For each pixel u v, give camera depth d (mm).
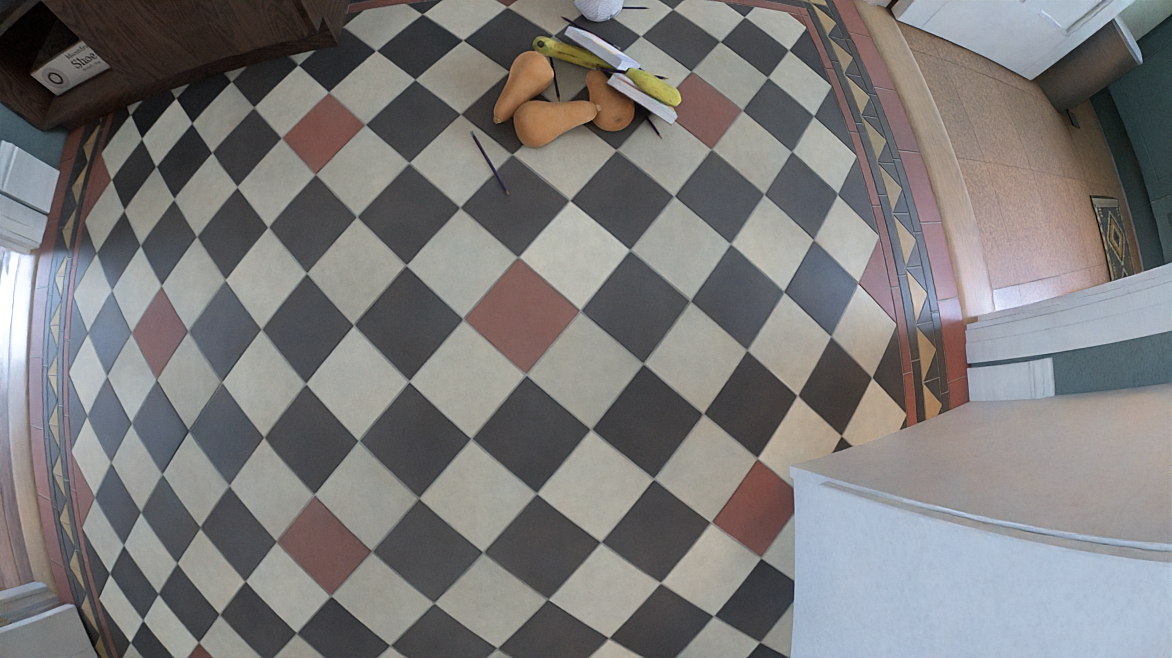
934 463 371
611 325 571
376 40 655
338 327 542
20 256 489
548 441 530
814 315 595
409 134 615
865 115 701
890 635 266
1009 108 796
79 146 568
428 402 530
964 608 192
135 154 575
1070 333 372
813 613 435
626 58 617
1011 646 129
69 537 380
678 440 541
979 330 577
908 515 288
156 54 458
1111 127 863
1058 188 757
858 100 708
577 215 603
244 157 588
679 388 557
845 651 324
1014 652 124
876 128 696
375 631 443
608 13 647
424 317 555
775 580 497
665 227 609
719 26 715
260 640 411
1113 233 767
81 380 466
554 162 619
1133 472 123
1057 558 124
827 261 618
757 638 472
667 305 582
